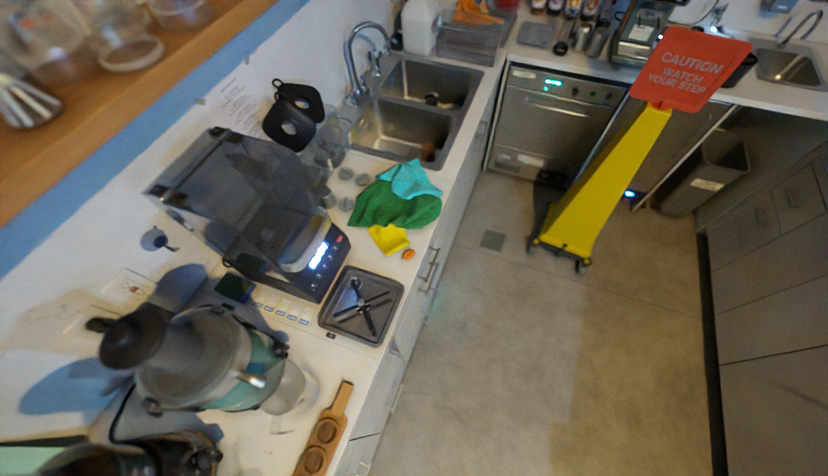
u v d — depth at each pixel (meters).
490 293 1.939
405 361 1.555
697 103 1.159
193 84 0.792
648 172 1.921
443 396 1.658
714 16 1.694
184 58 0.578
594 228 1.752
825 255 1.286
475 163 1.923
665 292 1.933
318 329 0.921
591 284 1.963
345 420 0.799
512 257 2.061
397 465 1.512
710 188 1.915
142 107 0.538
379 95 1.450
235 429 0.798
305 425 0.801
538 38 1.647
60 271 0.650
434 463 1.515
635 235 2.136
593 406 1.629
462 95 1.646
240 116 0.949
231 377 0.647
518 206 2.264
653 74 1.153
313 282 0.877
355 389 0.841
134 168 0.723
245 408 0.785
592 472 1.492
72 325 0.694
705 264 2.025
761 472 1.272
